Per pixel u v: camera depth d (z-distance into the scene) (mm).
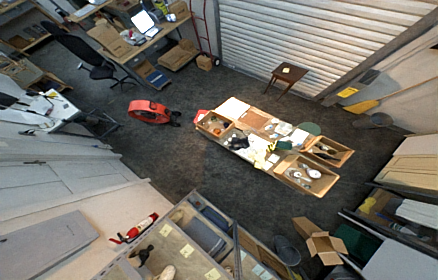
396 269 937
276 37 1597
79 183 1339
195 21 2142
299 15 1292
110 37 1571
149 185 1918
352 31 1175
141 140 2321
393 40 1076
